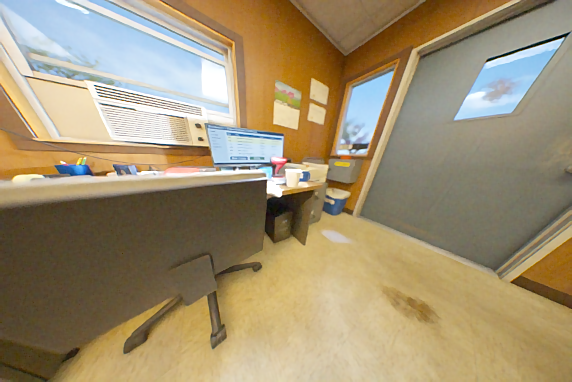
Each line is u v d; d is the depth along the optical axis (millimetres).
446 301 607
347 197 1420
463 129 804
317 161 1588
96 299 192
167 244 221
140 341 422
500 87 694
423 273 754
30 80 487
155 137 655
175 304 499
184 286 270
